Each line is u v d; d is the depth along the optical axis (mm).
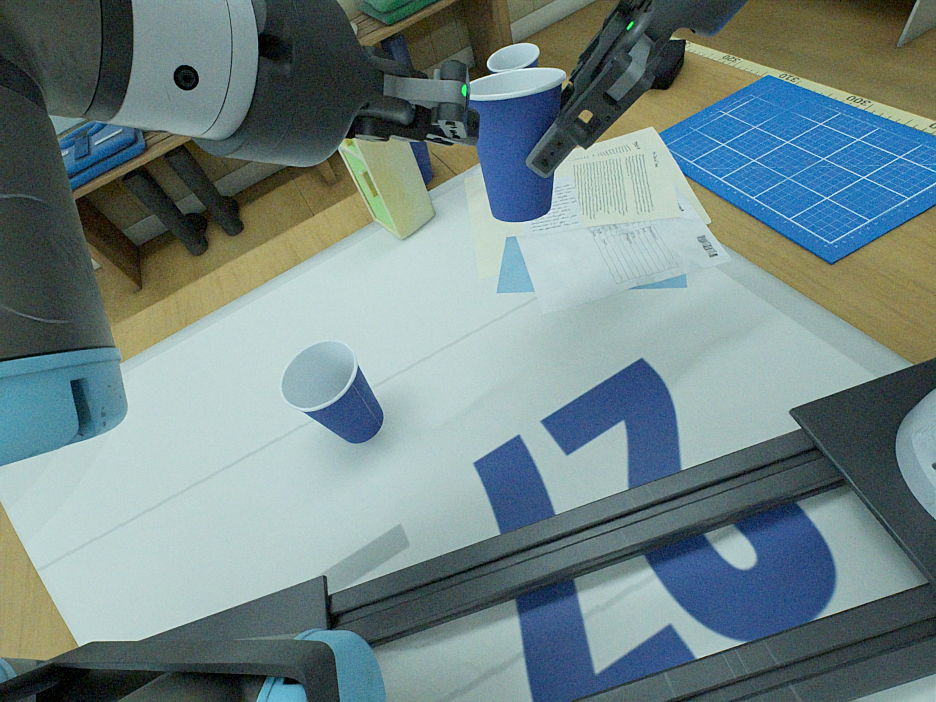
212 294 730
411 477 467
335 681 184
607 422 448
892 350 419
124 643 205
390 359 562
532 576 352
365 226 724
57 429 114
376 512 456
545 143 342
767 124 621
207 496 518
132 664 182
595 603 367
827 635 291
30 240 115
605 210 606
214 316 696
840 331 439
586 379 479
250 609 386
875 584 330
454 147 790
